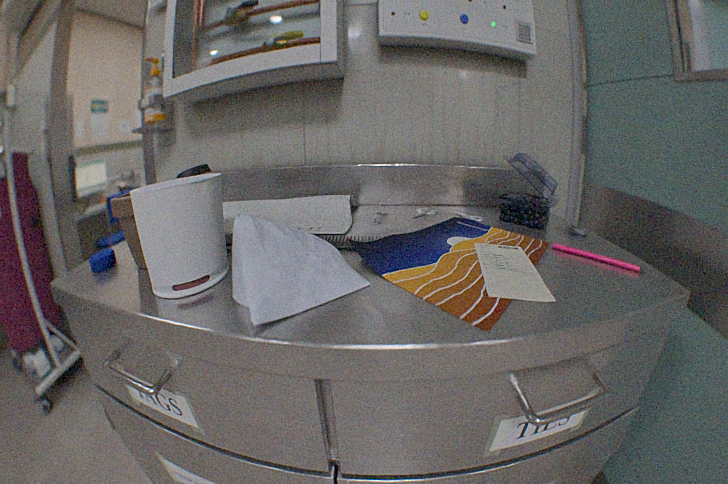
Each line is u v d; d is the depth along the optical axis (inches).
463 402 8.47
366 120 24.08
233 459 10.35
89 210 64.60
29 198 24.79
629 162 15.82
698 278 7.72
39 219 28.50
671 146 10.20
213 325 7.92
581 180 111.05
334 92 23.52
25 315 22.11
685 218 9.28
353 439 9.25
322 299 9.45
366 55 22.43
